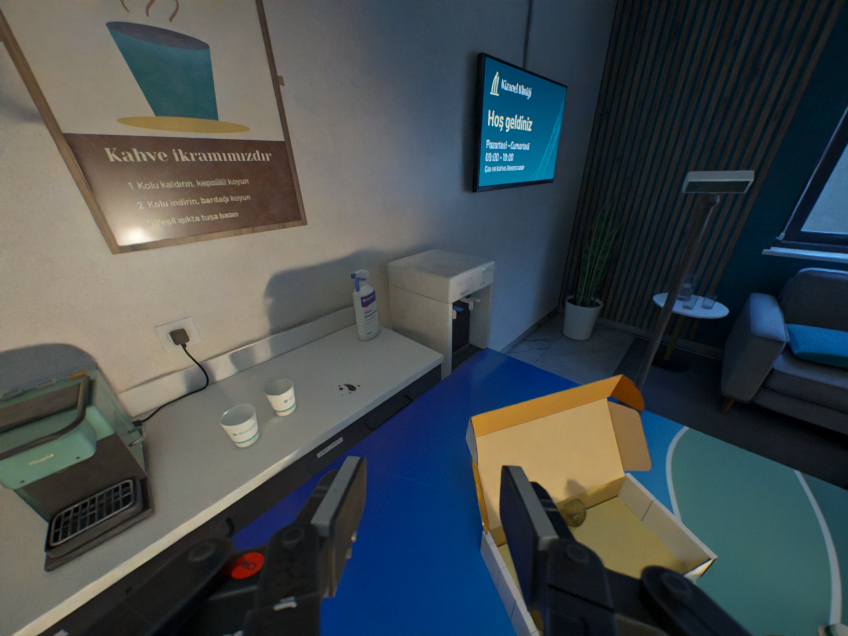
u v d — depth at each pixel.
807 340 1.687
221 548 0.070
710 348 2.522
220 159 0.802
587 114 2.399
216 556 0.068
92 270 0.696
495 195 1.800
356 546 0.538
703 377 2.276
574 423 0.561
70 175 0.632
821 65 1.722
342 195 1.089
